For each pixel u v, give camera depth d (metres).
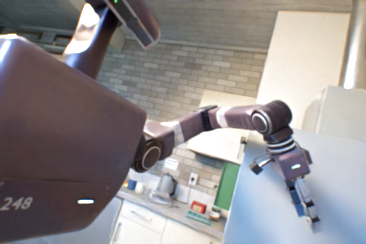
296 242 0.662
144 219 1.722
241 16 2.020
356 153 0.678
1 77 0.242
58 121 0.305
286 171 0.480
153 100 2.663
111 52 3.075
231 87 2.412
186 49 2.719
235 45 2.487
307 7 1.712
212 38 2.492
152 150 0.534
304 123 1.238
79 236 1.804
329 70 1.577
